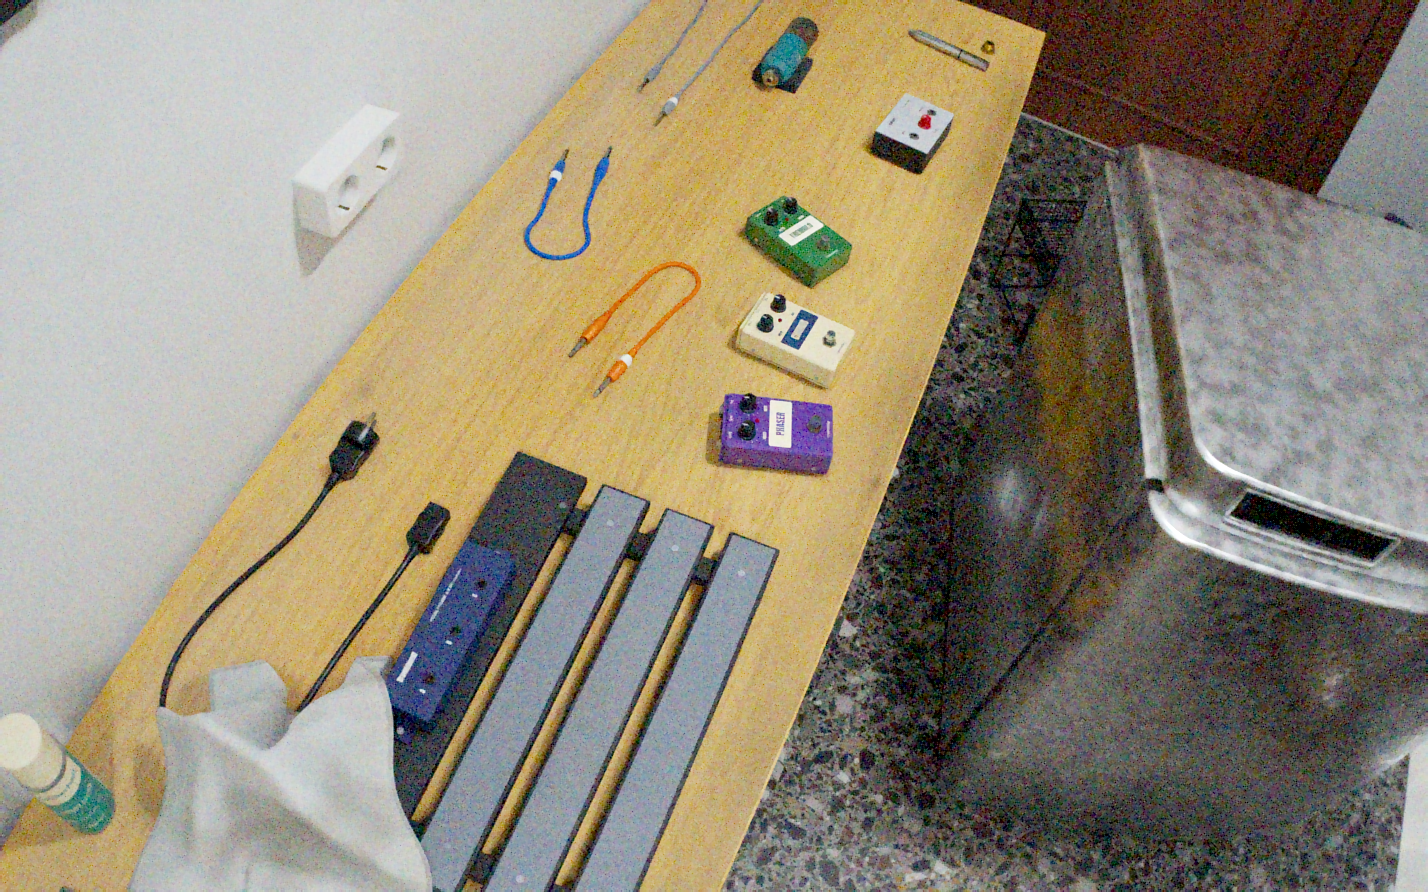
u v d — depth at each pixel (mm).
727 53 1569
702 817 925
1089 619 1294
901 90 1557
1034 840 1792
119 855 839
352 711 878
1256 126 2663
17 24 580
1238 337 1170
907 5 1708
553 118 1445
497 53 1270
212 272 914
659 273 1291
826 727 1894
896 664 1976
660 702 947
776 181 1406
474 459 1119
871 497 1135
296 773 788
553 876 850
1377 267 1289
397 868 822
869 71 1578
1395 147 2496
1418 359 1193
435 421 1141
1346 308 1228
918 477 2223
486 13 1199
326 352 1173
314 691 950
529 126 1451
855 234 1362
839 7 1680
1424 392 1160
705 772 950
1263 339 1174
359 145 1009
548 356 1204
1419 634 1120
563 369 1196
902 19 1679
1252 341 1170
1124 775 1556
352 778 849
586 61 1542
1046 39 2778
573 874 885
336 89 983
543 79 1429
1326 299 1233
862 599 2049
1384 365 1177
